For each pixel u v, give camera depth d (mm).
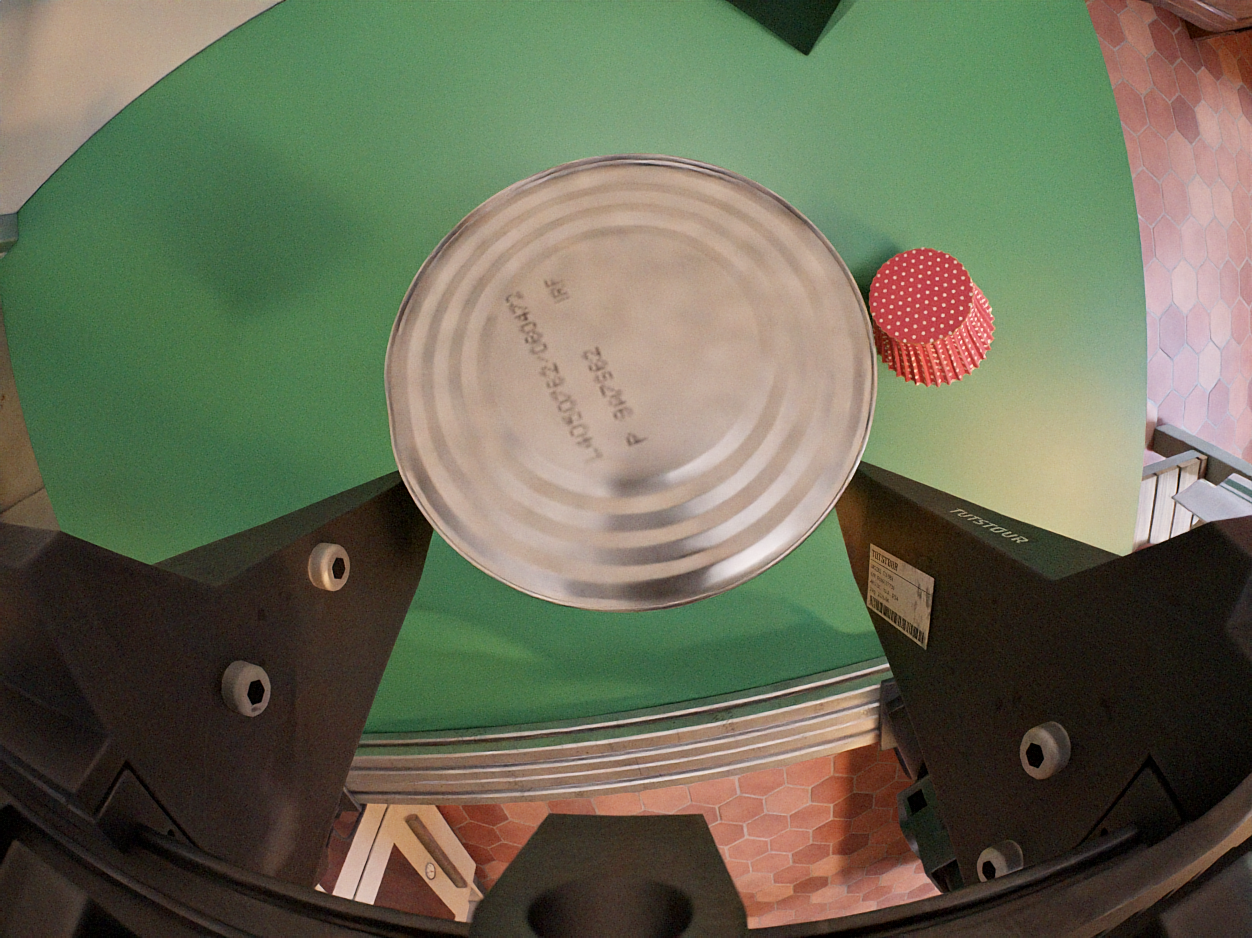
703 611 379
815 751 386
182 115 263
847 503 101
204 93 259
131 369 320
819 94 277
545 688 400
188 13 198
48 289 292
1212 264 1075
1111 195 285
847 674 386
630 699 403
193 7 195
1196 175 991
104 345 312
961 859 60
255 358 321
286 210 292
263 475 347
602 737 383
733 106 281
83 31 142
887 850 1771
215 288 305
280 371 325
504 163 290
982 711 61
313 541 68
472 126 282
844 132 284
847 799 1643
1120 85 934
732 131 285
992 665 60
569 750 382
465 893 1470
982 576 62
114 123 255
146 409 330
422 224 300
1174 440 1157
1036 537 62
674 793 1605
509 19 261
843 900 1893
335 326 317
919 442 343
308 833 60
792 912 1905
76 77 176
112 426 333
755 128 285
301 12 248
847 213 300
